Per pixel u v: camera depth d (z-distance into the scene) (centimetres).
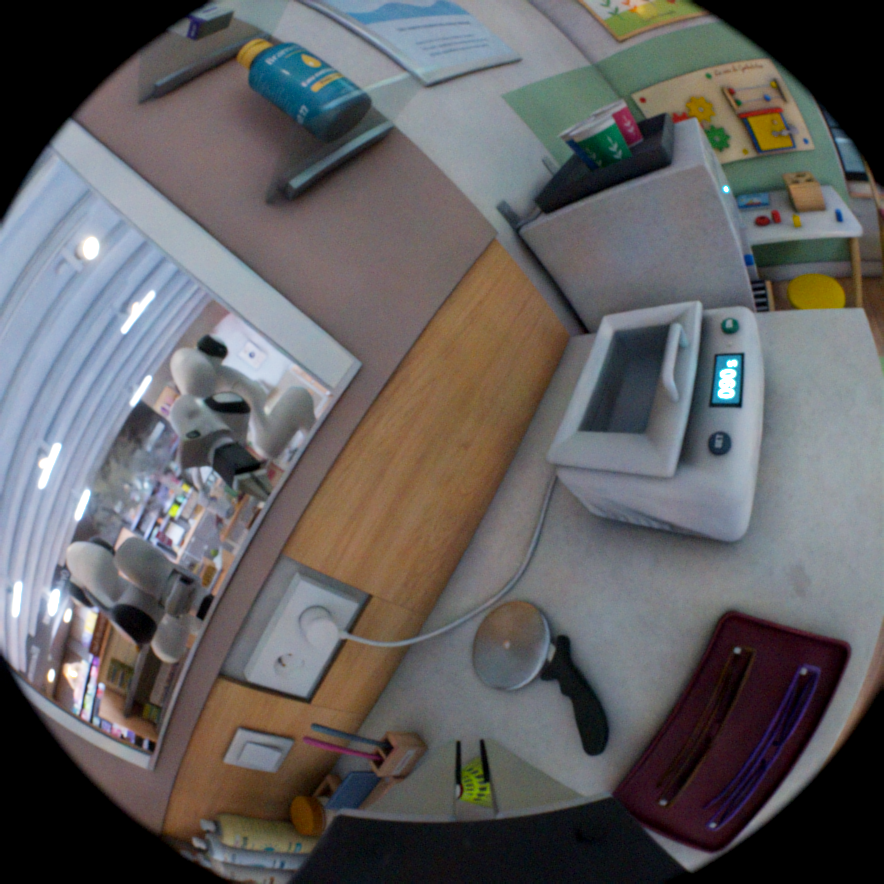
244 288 26.4
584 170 47.3
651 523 27.7
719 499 18.5
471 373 45.3
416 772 8.2
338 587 37.0
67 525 17.1
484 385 46.7
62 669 13.4
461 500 45.3
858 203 45.5
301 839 21.3
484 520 47.3
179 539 24.1
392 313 36.9
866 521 13.4
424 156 37.5
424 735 31.1
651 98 79.7
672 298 43.1
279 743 29.4
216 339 25.6
